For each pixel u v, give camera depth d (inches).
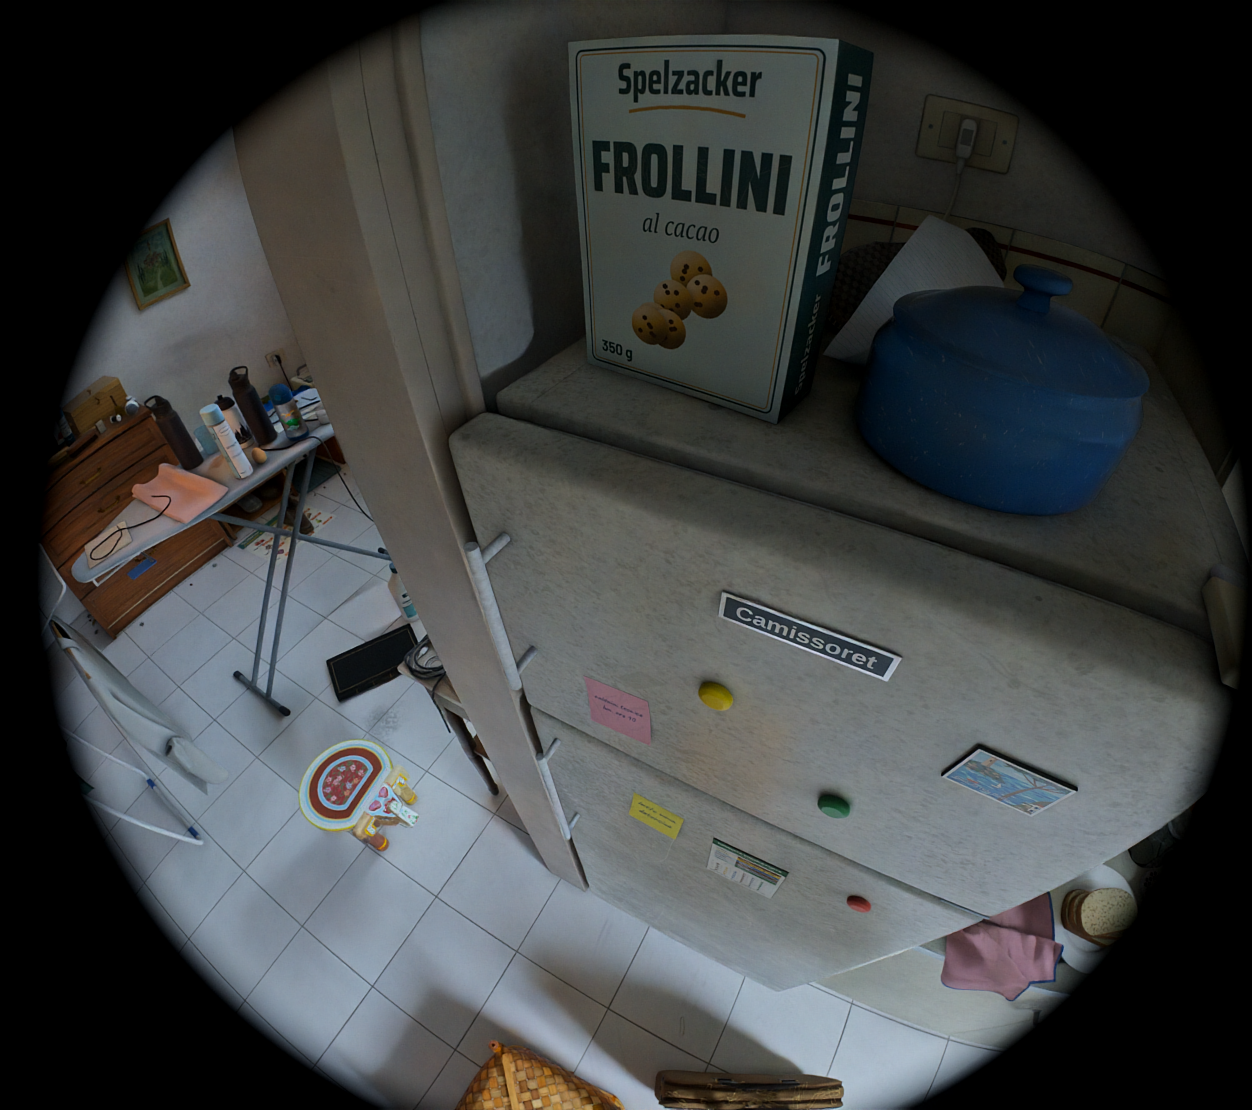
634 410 16.16
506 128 14.73
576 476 14.15
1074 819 13.27
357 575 97.12
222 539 101.15
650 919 52.64
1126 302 22.63
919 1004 39.01
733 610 14.28
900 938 25.01
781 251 12.46
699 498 13.31
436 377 15.66
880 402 13.59
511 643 22.82
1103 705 10.54
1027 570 12.16
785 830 22.95
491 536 17.85
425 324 14.56
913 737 14.30
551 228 18.37
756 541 12.50
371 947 54.95
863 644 12.82
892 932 24.90
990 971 25.84
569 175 18.07
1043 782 12.75
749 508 13.03
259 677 80.74
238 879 58.89
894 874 20.39
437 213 13.01
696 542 13.38
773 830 23.08
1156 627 10.26
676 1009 51.64
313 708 77.10
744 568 13.17
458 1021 50.18
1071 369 10.64
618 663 19.44
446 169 13.56
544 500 15.20
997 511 12.60
